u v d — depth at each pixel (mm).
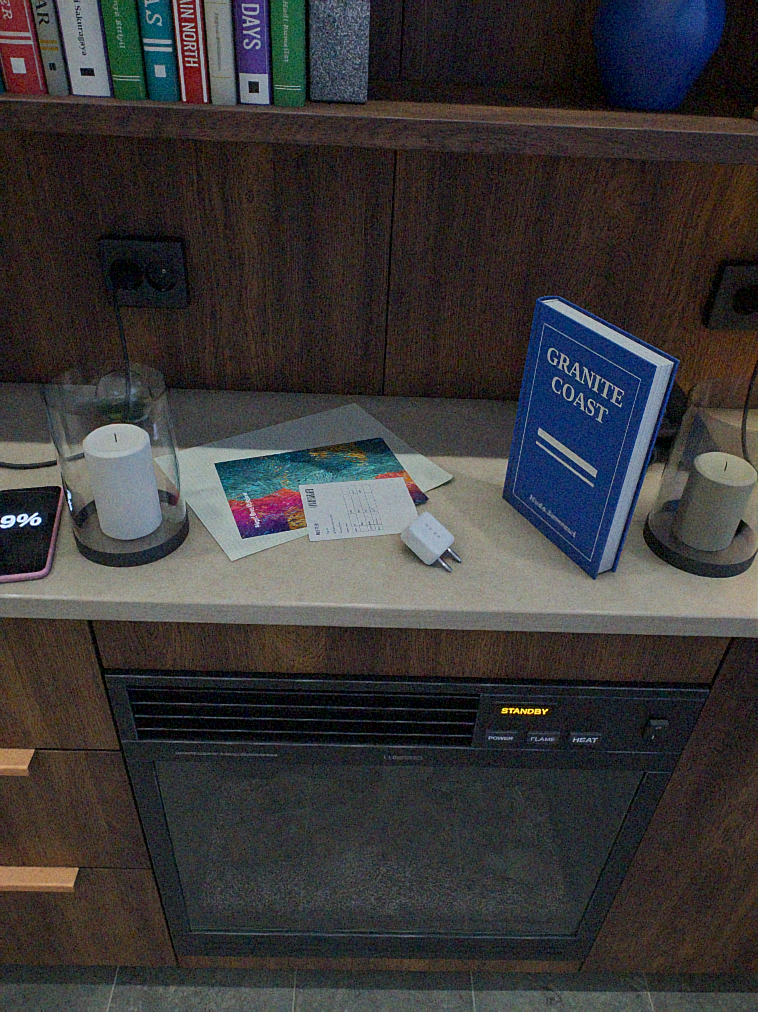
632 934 1133
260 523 787
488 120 621
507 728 825
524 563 756
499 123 619
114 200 882
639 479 685
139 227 900
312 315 967
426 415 992
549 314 698
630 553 776
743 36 788
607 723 820
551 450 746
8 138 842
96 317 967
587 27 782
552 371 715
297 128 621
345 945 1131
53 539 744
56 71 618
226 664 773
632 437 644
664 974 1309
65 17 596
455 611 702
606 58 686
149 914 1088
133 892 1050
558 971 1208
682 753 867
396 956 1155
